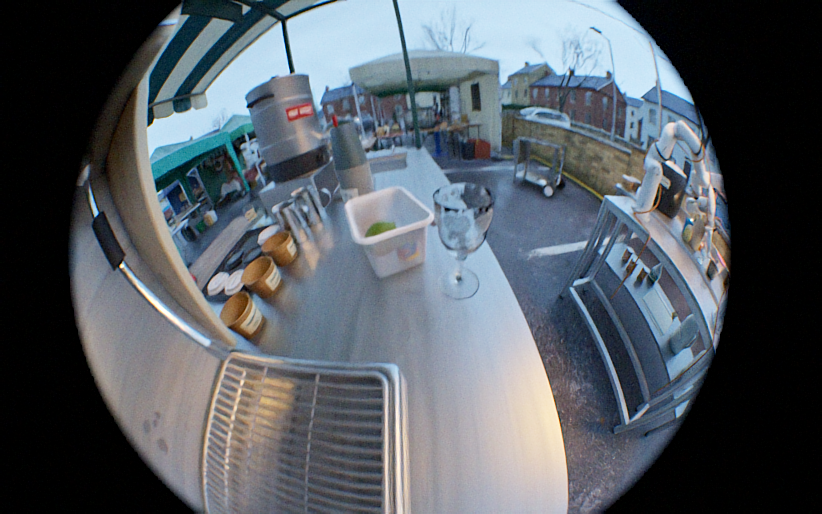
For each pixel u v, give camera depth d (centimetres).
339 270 40.6
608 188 198.7
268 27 53.1
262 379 14.9
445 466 12.9
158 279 9.5
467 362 22.8
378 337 27.8
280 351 26.9
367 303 33.1
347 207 41.0
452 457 13.6
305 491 6.4
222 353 7.8
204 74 53.5
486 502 7.7
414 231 32.5
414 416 18.4
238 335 27.7
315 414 14.9
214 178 524.5
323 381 17.8
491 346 23.7
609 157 176.6
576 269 99.0
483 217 21.0
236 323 25.4
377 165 110.5
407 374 22.9
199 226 377.6
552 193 223.6
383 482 7.6
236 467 7.5
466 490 9.8
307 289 37.5
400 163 110.0
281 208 50.5
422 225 31.1
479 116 431.9
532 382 18.3
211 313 13.3
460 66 261.3
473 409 17.8
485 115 393.0
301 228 50.7
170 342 9.4
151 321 7.7
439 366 23.1
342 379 17.2
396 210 47.5
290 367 15.7
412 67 267.9
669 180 30.8
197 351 12.6
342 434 10.8
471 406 18.2
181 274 9.2
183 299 11.1
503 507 6.3
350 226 33.8
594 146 202.4
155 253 7.4
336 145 40.4
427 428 17.0
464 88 461.0
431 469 12.8
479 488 9.6
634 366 48.3
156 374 6.0
